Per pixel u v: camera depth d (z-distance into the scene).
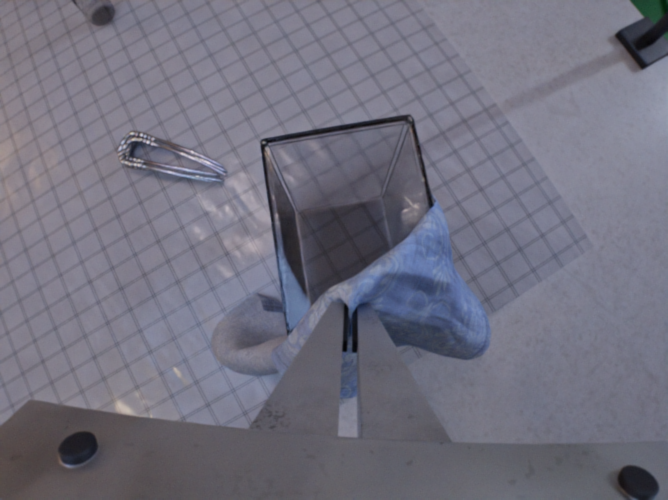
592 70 0.422
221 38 0.439
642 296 0.377
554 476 0.054
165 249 0.397
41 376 0.377
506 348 0.372
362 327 0.145
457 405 0.364
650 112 0.412
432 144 0.409
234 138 0.416
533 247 0.388
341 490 0.052
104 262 0.396
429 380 0.369
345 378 0.202
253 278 0.389
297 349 0.190
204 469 0.054
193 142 0.417
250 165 0.410
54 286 0.393
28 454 0.052
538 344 0.372
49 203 0.410
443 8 0.440
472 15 0.438
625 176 0.399
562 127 0.411
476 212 0.395
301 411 0.097
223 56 0.435
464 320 0.231
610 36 0.430
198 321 0.383
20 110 0.432
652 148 0.404
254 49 0.435
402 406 0.100
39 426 0.058
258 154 0.412
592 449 0.059
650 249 0.385
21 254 0.400
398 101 0.419
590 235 0.389
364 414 0.097
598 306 0.376
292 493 0.051
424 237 0.186
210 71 0.432
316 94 0.423
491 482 0.053
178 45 0.439
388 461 0.057
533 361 0.369
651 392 0.359
